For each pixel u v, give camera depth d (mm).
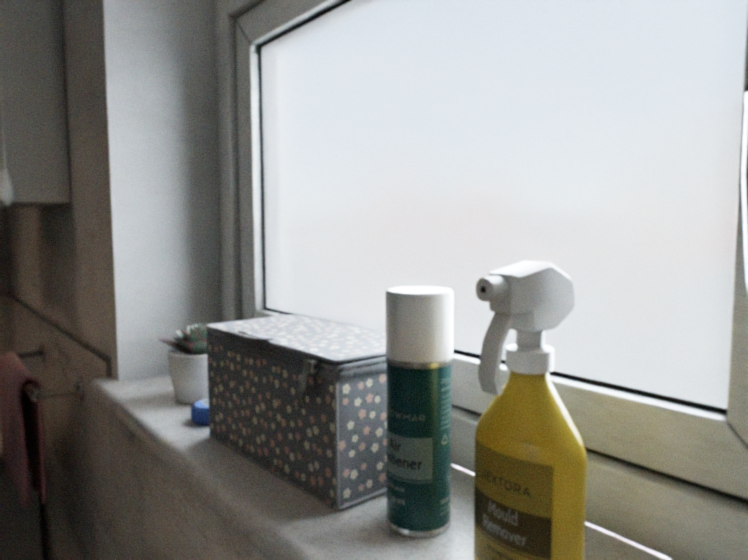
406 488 447
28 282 1585
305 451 522
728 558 386
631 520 439
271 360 552
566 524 352
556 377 512
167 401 805
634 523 437
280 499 513
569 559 354
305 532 457
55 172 1089
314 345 539
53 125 1082
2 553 1455
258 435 583
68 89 1078
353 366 488
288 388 536
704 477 407
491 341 353
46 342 1353
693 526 403
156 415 745
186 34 944
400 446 447
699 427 408
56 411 1300
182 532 690
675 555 414
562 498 350
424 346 435
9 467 1219
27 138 1058
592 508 464
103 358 938
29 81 1054
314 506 500
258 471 572
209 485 554
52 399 1332
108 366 941
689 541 406
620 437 455
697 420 409
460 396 588
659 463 432
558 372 515
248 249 940
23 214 1589
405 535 450
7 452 1221
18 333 1723
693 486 418
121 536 914
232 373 620
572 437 355
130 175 905
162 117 929
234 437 625
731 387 390
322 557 423
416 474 444
